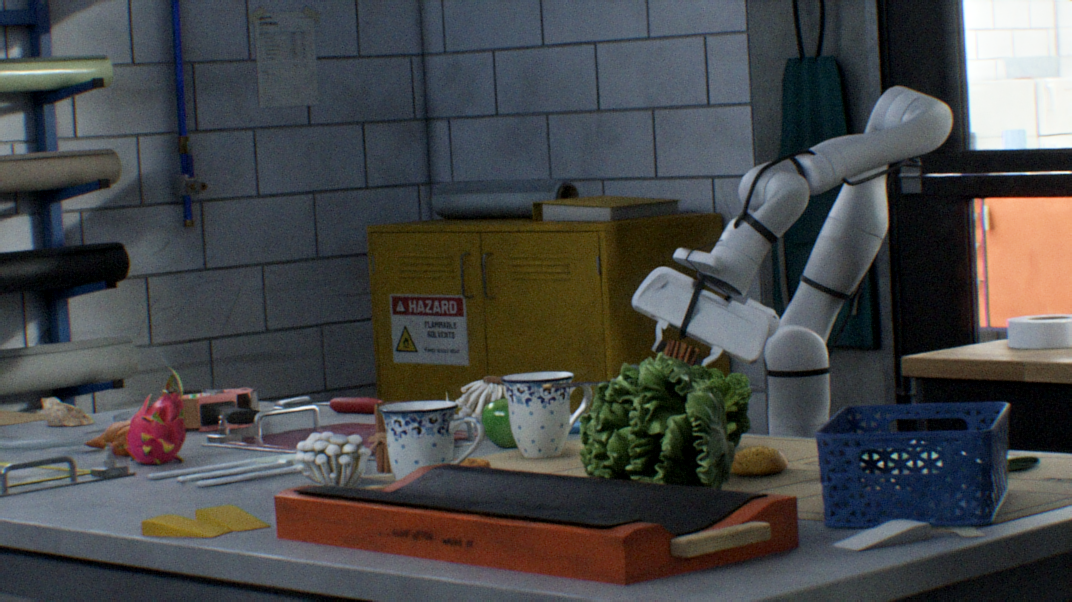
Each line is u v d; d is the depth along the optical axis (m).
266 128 7.473
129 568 3.258
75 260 6.830
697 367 3.712
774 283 6.969
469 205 7.425
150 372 7.193
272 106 7.476
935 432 2.975
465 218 7.490
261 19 7.443
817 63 6.793
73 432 4.371
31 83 6.754
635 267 6.866
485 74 7.701
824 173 3.940
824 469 3.017
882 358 6.786
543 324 6.967
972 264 6.510
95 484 3.716
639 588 2.719
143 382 7.177
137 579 3.248
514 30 7.602
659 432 3.201
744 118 7.033
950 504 2.984
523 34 7.578
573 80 7.457
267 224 7.471
